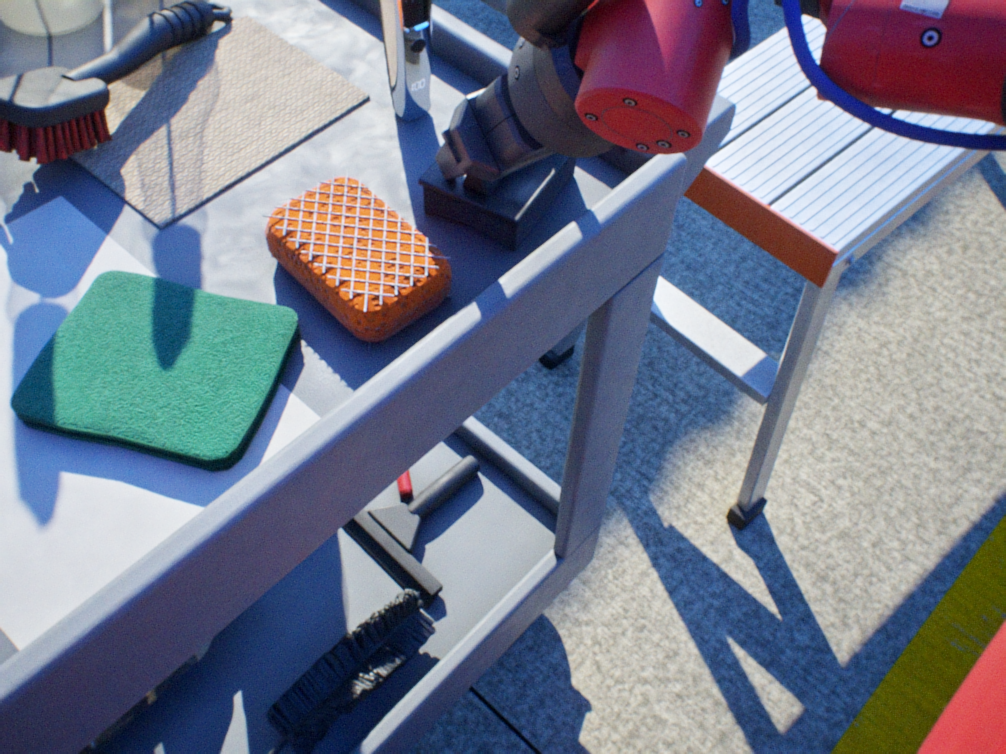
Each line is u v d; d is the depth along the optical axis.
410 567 1.208
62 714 0.565
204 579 0.595
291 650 1.163
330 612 1.191
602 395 0.956
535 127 0.609
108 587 0.558
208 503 0.622
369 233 0.707
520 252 0.757
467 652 1.136
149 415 0.638
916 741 1.356
